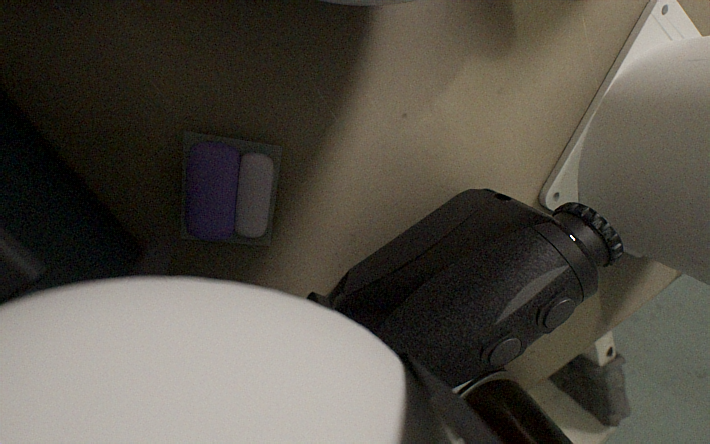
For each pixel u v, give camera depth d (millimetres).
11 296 57
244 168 119
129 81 108
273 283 153
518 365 236
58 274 85
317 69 123
